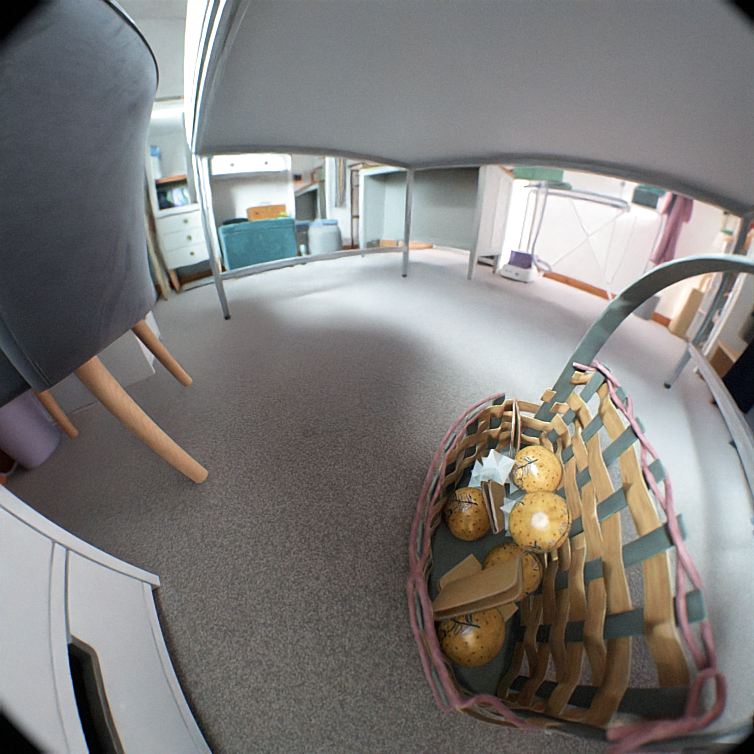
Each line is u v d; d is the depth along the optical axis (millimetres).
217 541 280
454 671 161
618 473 379
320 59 238
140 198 227
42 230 83
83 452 340
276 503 350
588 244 1734
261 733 86
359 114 506
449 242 1890
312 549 296
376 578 268
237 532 299
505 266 1839
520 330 950
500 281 1728
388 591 253
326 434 480
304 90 345
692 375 736
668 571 79
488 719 76
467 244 1793
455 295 1294
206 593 214
